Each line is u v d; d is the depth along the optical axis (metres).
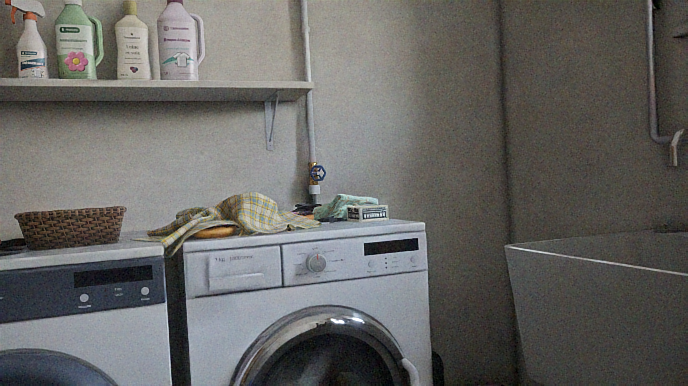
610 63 1.646
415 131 2.025
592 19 1.703
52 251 1.147
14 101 1.586
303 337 1.215
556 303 1.184
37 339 1.060
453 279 2.080
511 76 2.102
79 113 1.643
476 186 2.114
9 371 1.004
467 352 2.101
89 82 1.433
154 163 1.716
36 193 1.605
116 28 1.541
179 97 1.674
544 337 1.241
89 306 1.087
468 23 2.101
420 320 1.363
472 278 2.108
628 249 1.485
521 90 2.050
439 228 2.059
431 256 2.048
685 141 1.386
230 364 1.205
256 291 1.226
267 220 1.360
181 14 1.581
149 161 1.711
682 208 1.449
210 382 1.190
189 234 1.208
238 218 1.274
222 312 1.199
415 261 1.349
